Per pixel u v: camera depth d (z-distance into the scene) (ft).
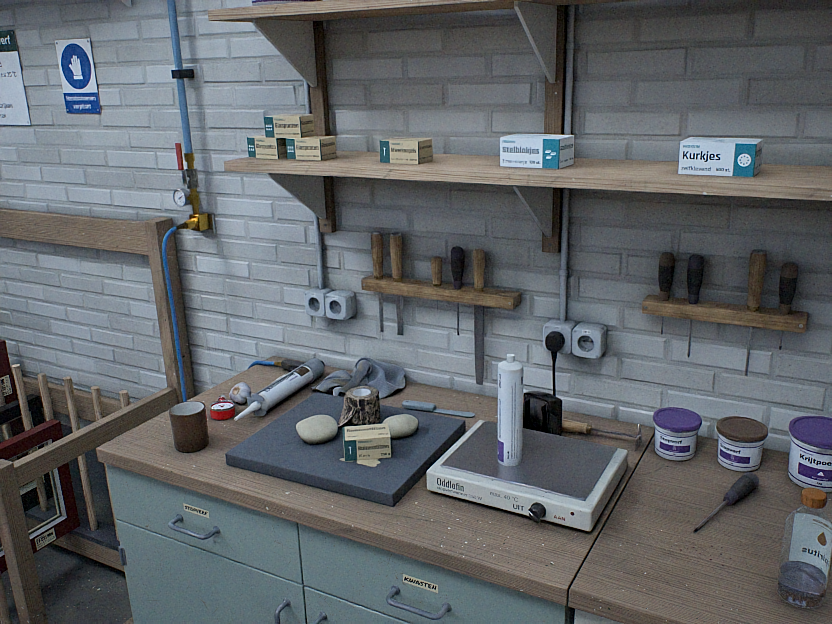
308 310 7.160
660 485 5.197
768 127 5.053
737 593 4.142
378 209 6.687
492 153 6.033
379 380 6.724
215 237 7.706
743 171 4.551
